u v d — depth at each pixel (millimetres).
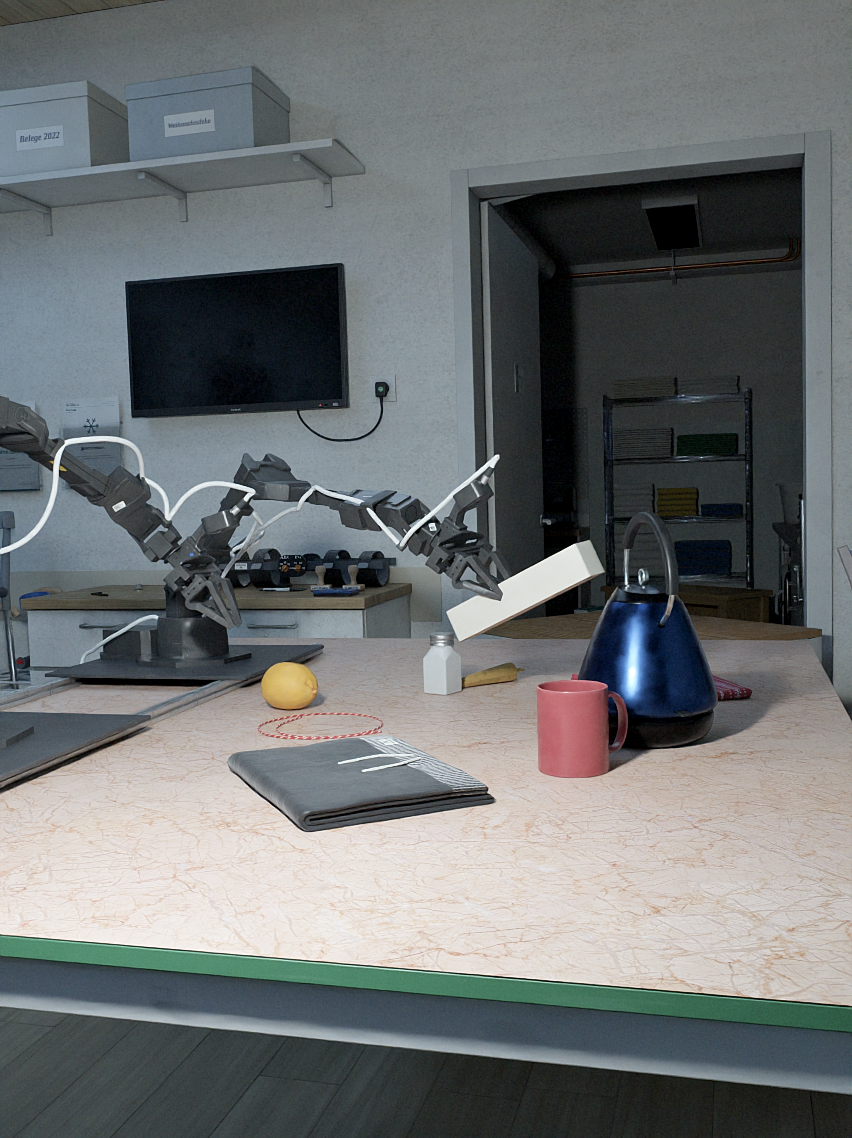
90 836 1092
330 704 1744
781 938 799
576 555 1550
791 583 5741
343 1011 794
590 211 6444
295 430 3558
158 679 2036
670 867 955
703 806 1132
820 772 1251
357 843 1046
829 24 3061
